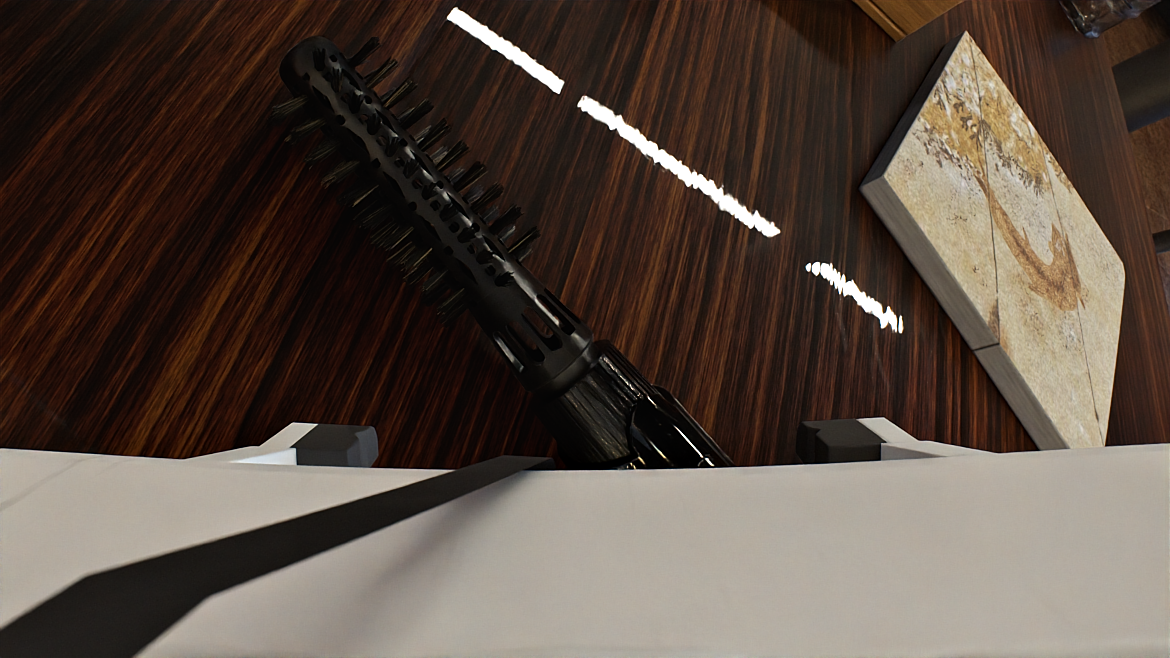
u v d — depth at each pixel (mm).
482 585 52
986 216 370
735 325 265
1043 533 55
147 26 192
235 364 173
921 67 428
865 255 323
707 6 330
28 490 66
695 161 286
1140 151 3718
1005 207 387
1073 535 54
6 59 169
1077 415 349
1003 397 345
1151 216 3413
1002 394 343
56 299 157
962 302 333
